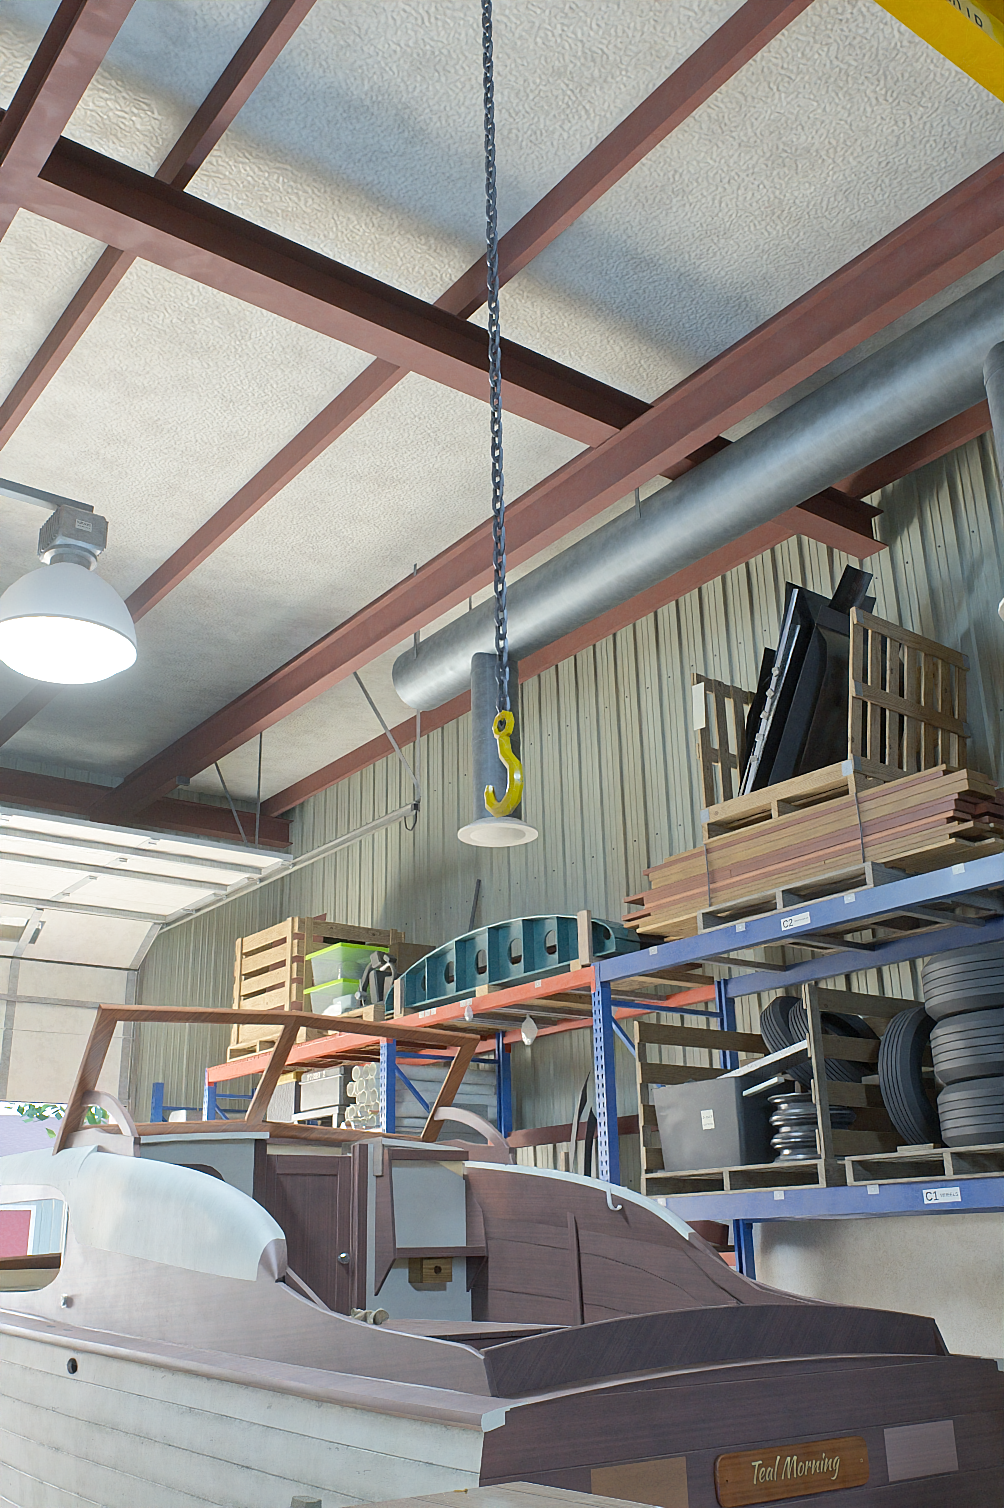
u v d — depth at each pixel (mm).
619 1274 5558
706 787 7343
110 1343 4622
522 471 8132
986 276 6584
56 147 5416
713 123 5650
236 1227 4339
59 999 11979
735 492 6811
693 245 6334
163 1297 4618
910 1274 7111
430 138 5690
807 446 6449
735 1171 6628
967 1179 5563
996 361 5685
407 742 11820
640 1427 3303
